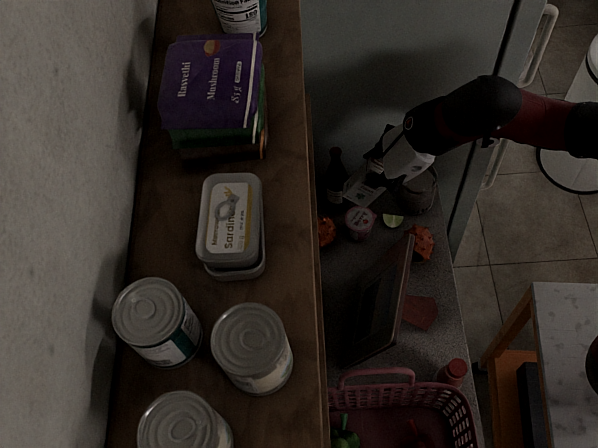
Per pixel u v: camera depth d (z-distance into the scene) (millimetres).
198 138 686
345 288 1347
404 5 1016
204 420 496
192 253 665
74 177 548
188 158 712
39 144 485
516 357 1810
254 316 539
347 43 1088
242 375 510
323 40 1080
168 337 537
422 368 1243
